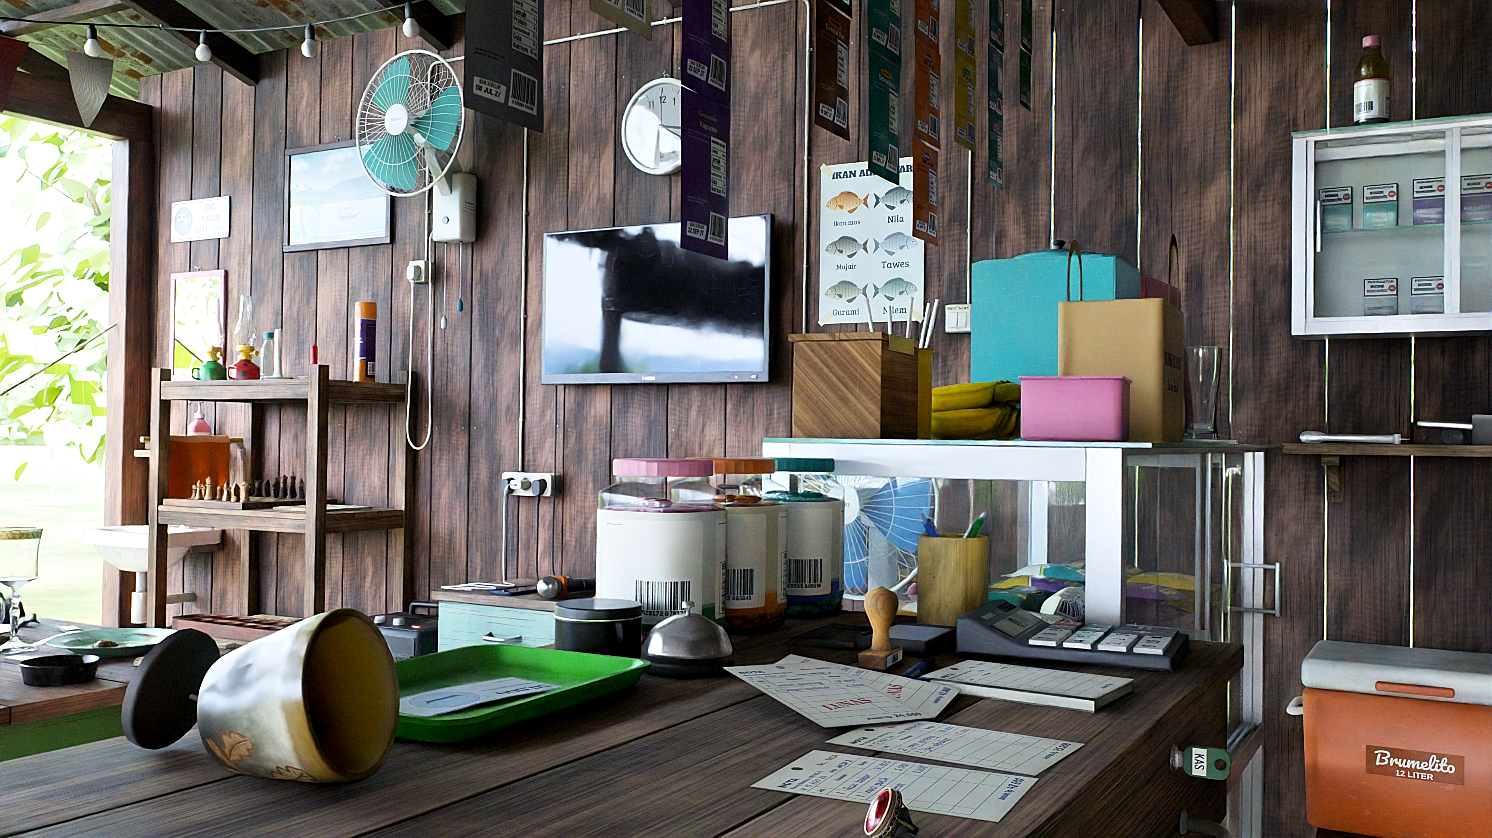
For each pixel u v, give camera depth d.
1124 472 1.421
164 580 3.893
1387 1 2.583
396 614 3.702
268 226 4.214
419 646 3.376
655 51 3.466
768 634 1.351
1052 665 1.185
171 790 0.735
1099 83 2.867
